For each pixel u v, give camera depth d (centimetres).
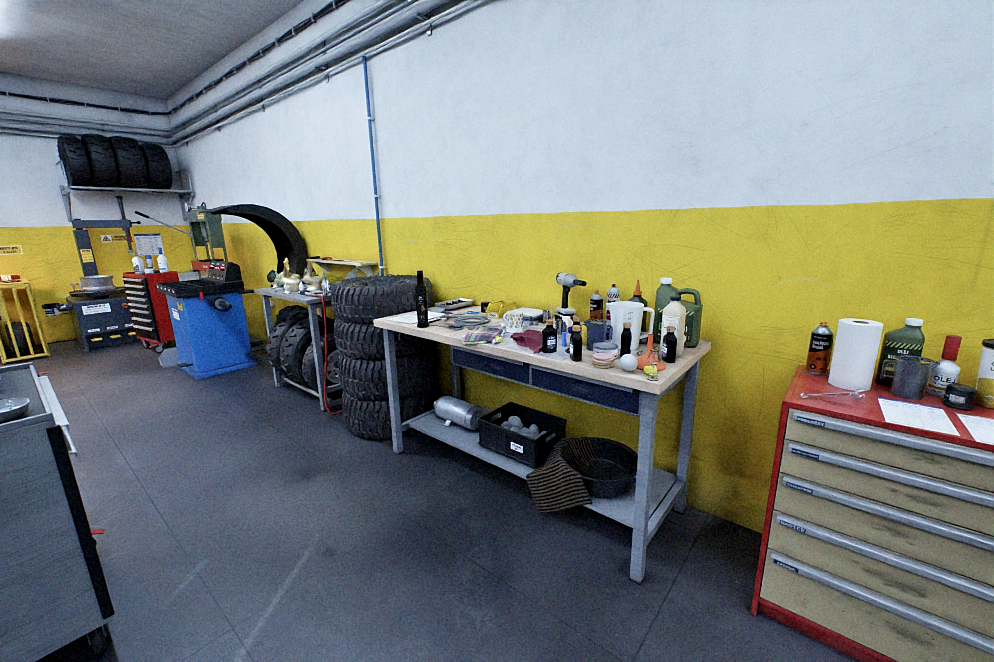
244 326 433.2
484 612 158.8
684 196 189.1
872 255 152.7
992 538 111.2
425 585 171.1
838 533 133.4
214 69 477.5
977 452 109.0
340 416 323.4
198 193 589.2
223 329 418.9
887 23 139.3
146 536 201.2
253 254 508.3
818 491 132.2
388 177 318.5
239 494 231.4
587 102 209.2
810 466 134.7
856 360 140.8
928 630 123.6
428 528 203.0
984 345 127.0
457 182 274.8
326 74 341.4
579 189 220.9
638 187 201.3
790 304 171.5
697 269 191.6
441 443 281.1
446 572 177.3
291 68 362.3
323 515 213.5
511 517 209.6
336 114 345.3
